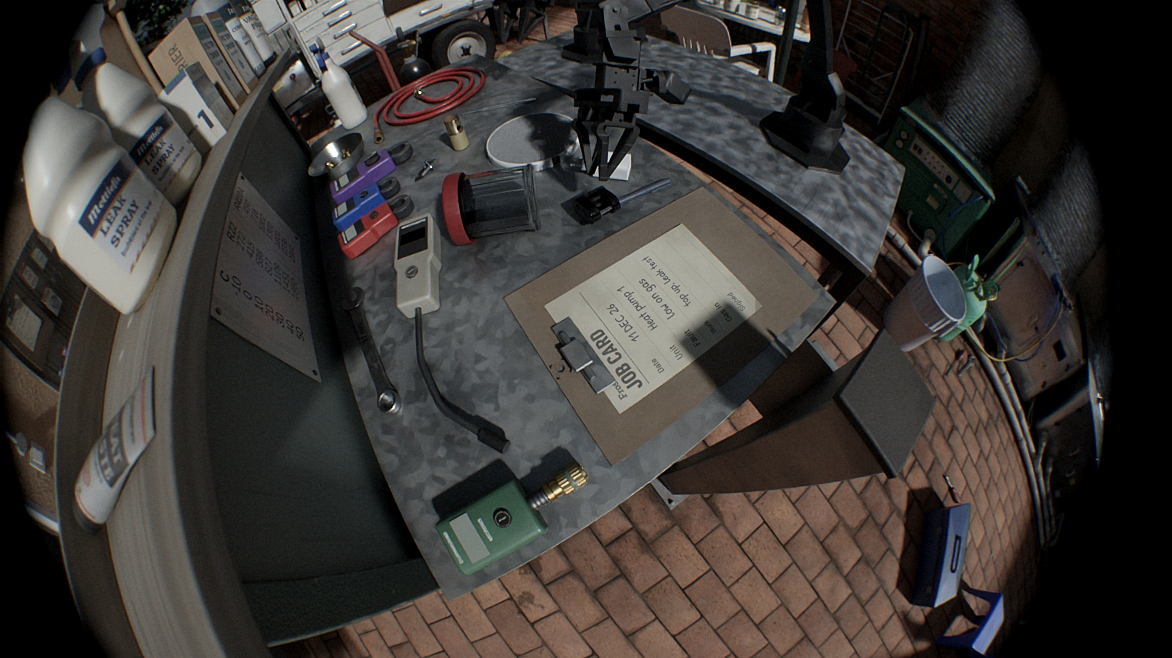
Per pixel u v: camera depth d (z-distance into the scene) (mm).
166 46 109
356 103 701
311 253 519
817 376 310
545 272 430
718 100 644
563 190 494
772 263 390
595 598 905
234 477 155
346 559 212
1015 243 591
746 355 344
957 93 724
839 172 499
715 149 561
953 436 816
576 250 440
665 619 832
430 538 304
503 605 920
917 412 168
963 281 790
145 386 65
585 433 337
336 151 676
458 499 321
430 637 868
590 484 314
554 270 426
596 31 733
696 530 960
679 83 358
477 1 1984
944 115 925
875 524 796
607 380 352
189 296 92
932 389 948
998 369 787
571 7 3559
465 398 370
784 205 493
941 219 1108
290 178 555
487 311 417
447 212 393
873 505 833
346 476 295
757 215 1493
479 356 391
